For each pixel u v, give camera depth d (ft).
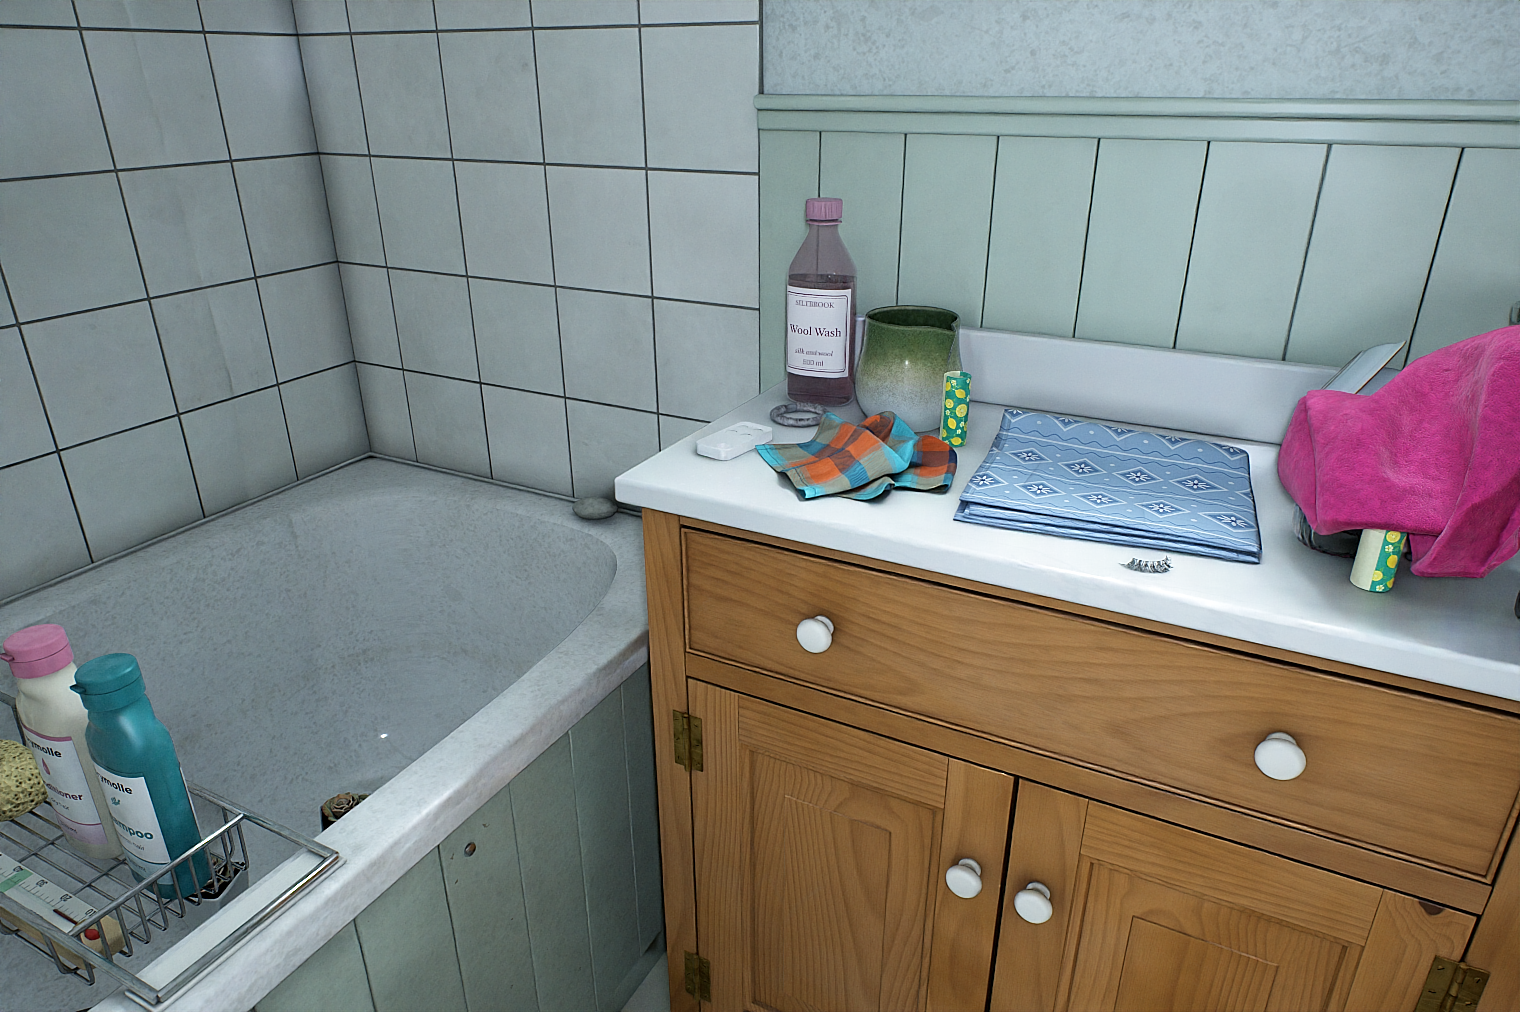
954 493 2.702
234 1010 2.239
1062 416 3.295
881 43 3.281
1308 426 2.284
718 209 3.747
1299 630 2.077
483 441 4.791
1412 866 2.215
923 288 3.474
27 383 3.706
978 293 3.389
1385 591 2.188
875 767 2.840
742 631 2.895
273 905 2.348
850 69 3.359
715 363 4.005
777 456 2.954
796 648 2.824
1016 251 3.277
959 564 2.397
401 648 4.968
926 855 2.906
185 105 4.032
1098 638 2.376
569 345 4.327
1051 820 2.622
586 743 3.450
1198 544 2.367
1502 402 1.954
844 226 3.526
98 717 2.403
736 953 3.438
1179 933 2.574
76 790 2.629
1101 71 3.010
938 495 2.690
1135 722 2.411
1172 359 3.085
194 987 2.182
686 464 2.908
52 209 3.672
